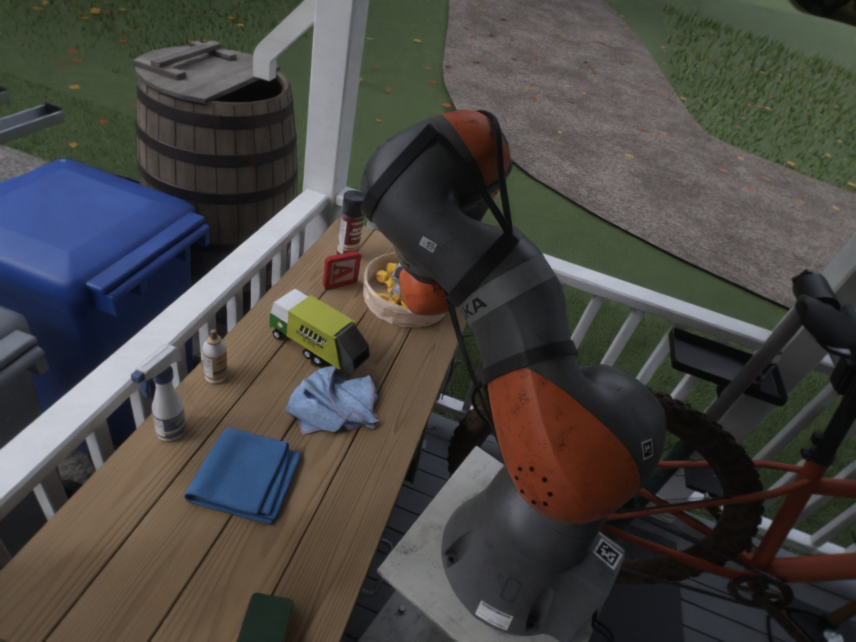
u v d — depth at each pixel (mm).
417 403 1205
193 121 1622
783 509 1171
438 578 889
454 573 876
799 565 1251
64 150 3305
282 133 1802
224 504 921
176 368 1249
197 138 1651
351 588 879
